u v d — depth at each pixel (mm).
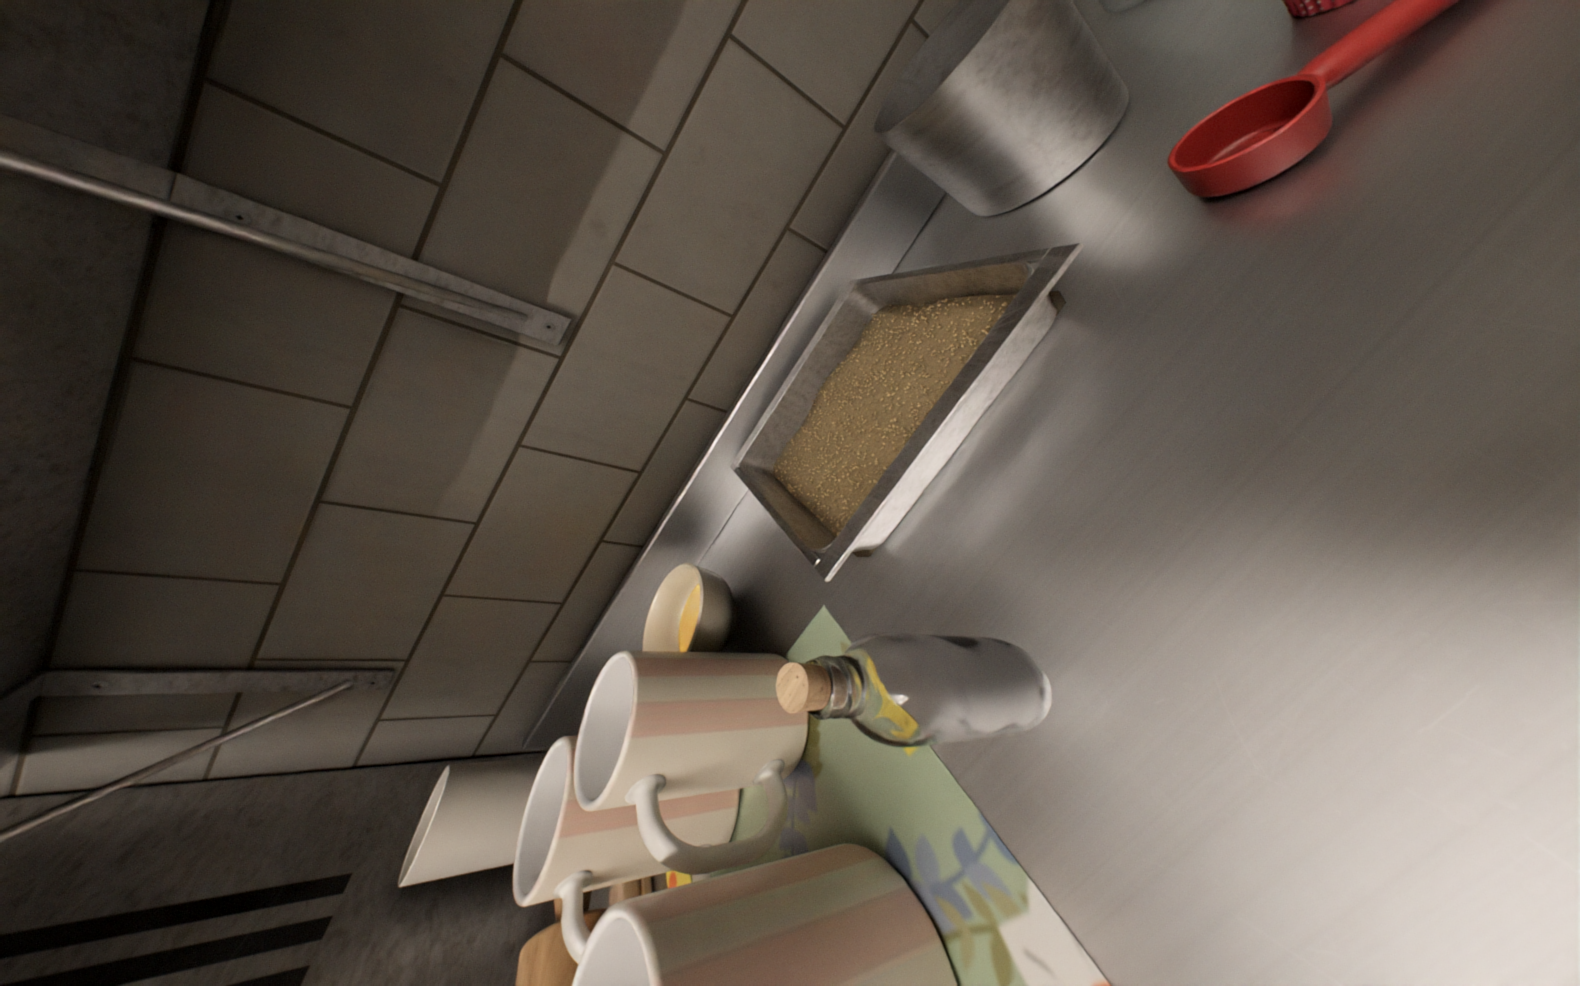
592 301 321
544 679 467
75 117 181
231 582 321
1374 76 154
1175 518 147
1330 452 124
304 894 338
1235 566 130
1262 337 149
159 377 259
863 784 197
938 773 173
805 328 372
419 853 322
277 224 243
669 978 115
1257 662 119
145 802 354
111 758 347
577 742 233
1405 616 103
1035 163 247
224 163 231
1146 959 113
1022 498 194
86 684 312
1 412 207
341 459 310
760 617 319
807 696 112
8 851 307
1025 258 200
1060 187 257
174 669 334
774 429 371
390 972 318
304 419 292
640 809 180
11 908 286
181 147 223
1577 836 79
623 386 357
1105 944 119
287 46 221
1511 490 99
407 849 385
